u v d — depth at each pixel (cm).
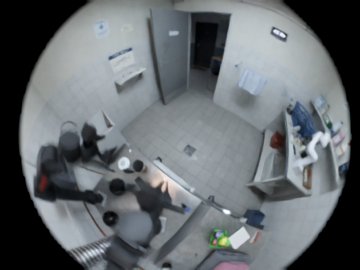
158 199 14.8
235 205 113.6
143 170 45.7
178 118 198.4
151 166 54.1
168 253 26.5
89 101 92.5
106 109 127.4
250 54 95.1
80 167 56.0
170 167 147.5
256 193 119.5
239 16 51.8
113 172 50.2
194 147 165.6
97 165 93.4
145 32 91.1
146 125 189.0
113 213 32.8
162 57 127.2
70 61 35.3
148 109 213.1
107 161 23.9
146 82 169.7
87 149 18.8
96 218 30.7
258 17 36.5
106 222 26.0
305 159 41.9
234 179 136.0
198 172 143.9
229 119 200.1
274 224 54.8
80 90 71.0
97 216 33.0
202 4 55.7
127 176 49.9
